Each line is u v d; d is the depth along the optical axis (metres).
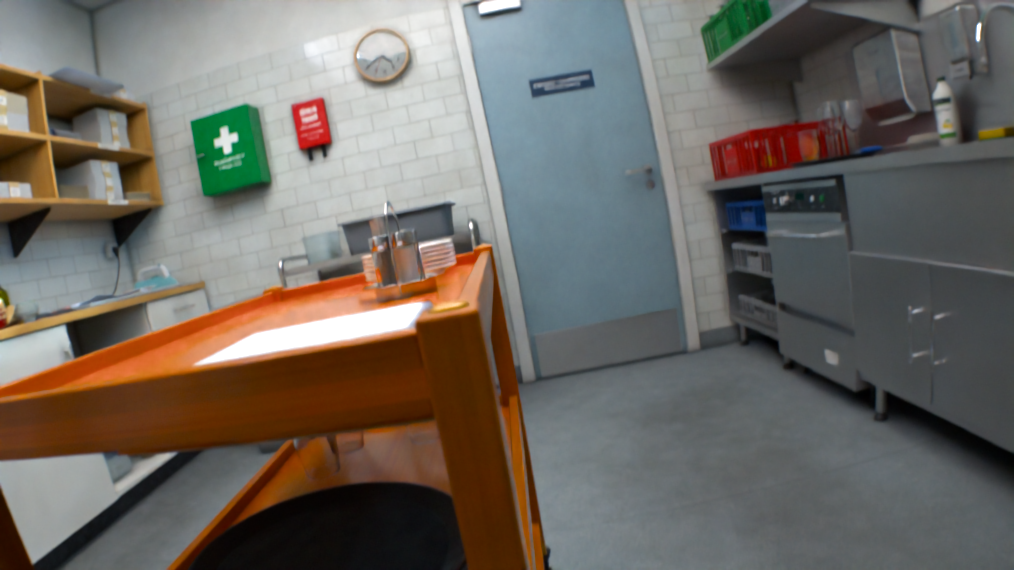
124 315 2.527
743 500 1.408
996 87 1.293
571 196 2.845
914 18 1.567
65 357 1.912
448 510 0.690
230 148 2.838
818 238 1.684
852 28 1.961
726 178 2.527
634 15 2.653
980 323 1.020
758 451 1.653
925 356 1.251
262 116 2.943
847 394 1.859
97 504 1.906
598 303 2.914
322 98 2.860
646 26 2.670
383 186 2.938
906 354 1.339
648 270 2.861
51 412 0.361
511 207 2.885
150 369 0.534
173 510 2.099
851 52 2.037
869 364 1.542
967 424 1.110
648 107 2.734
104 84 2.460
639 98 2.731
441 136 2.869
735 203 2.569
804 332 1.981
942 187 1.102
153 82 2.974
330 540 0.677
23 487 1.571
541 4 2.706
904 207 1.273
